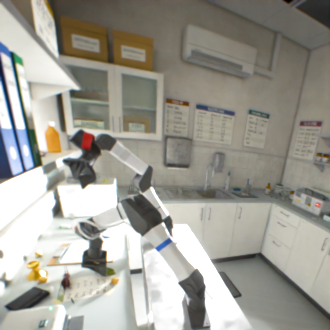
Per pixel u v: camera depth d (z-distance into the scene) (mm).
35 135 556
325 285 2000
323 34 2025
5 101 399
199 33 1743
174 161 2312
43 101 1249
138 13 1625
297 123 2793
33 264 810
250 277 2599
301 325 1957
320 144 2504
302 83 2596
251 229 2686
